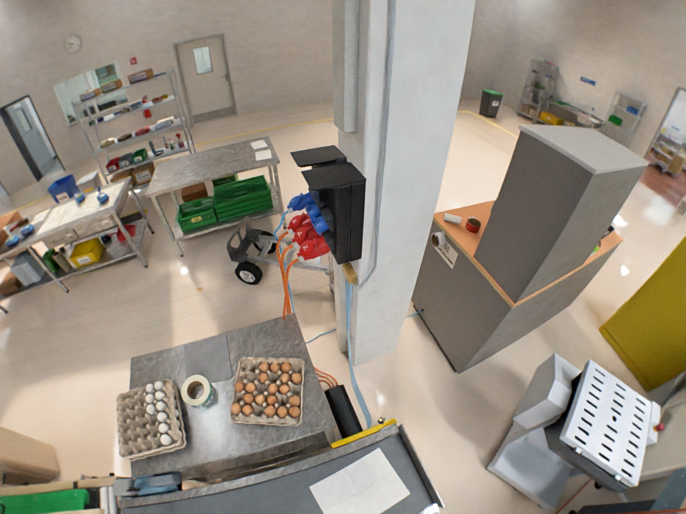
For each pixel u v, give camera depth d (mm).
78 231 2003
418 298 2200
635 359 1729
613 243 1591
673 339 1385
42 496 604
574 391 1117
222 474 1298
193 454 860
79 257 2232
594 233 1132
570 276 1448
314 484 926
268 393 1031
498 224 1220
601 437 821
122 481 802
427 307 2094
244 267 2341
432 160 951
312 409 1031
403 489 911
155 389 958
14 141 3766
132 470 767
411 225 1151
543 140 856
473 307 1553
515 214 1105
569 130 992
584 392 980
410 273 1400
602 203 922
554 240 943
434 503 867
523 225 1078
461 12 593
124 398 922
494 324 1403
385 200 1002
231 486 893
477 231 1599
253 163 2431
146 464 797
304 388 1093
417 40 627
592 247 1286
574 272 1414
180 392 1035
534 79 6609
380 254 1203
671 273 1377
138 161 3398
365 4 542
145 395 918
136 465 785
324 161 960
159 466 802
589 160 746
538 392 1230
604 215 1035
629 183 939
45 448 1172
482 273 1406
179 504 802
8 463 805
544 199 939
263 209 2889
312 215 1047
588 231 1062
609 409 901
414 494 894
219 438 919
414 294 2250
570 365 1308
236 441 919
